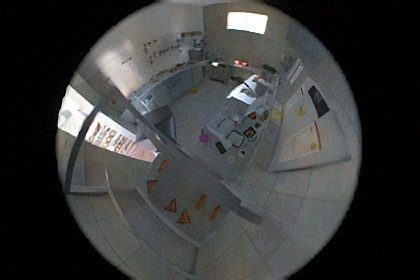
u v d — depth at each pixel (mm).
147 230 219
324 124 98
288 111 383
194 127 1921
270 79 1242
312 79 161
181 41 1217
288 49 398
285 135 326
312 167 114
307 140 163
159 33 664
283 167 235
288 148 258
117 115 1108
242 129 850
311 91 168
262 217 160
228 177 681
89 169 154
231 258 114
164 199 380
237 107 970
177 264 123
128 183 393
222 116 781
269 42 800
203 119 2000
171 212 352
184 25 775
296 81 372
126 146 1805
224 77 2234
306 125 186
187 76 1894
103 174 238
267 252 68
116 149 1238
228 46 1526
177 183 416
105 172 261
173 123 1490
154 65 1326
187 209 363
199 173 437
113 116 886
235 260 99
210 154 760
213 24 907
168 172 438
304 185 119
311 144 140
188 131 1886
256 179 409
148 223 264
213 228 318
